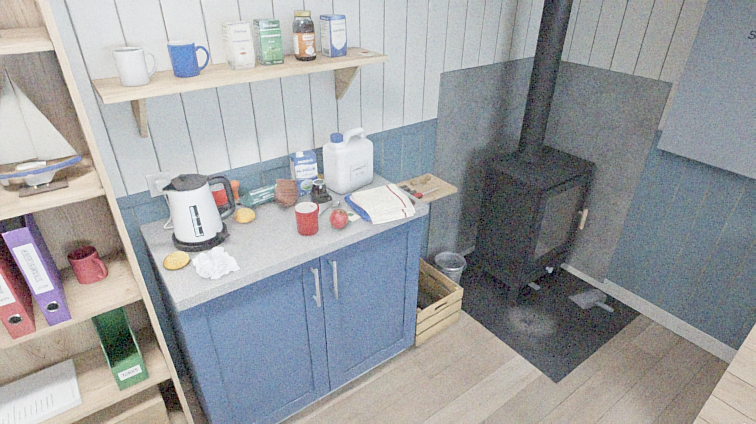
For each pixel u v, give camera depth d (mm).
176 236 1448
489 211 2417
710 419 1655
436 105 2219
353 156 1732
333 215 1539
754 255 1966
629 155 2275
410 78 2044
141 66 1231
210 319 1380
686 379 2104
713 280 2137
